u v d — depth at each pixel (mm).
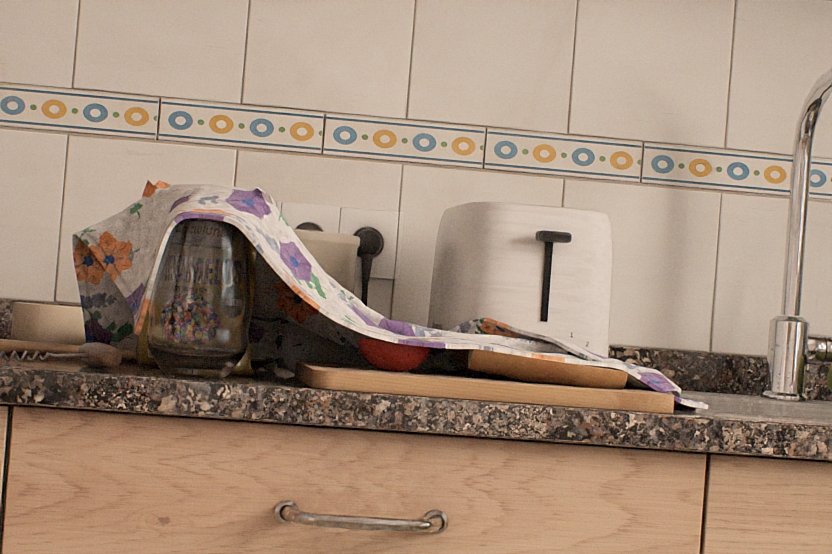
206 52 1948
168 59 1943
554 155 1997
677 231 2015
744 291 2025
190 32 1946
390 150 1973
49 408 1359
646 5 2015
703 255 2019
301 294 1403
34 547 1355
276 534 1379
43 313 1764
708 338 2019
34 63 1924
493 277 1643
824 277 2038
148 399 1348
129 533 1365
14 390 1335
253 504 1377
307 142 1961
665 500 1421
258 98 1955
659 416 1400
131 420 1366
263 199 1511
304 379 1452
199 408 1353
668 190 2015
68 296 1925
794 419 1458
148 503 1367
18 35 1922
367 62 1972
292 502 1379
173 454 1370
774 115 2032
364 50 1971
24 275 1919
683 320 2015
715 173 2022
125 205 1934
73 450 1360
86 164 1929
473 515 1400
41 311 1764
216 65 1950
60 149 1926
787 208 2033
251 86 1954
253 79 1955
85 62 1931
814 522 1437
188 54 1946
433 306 1792
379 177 1972
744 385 2010
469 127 1985
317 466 1384
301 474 1383
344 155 1966
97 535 1361
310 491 1383
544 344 1579
